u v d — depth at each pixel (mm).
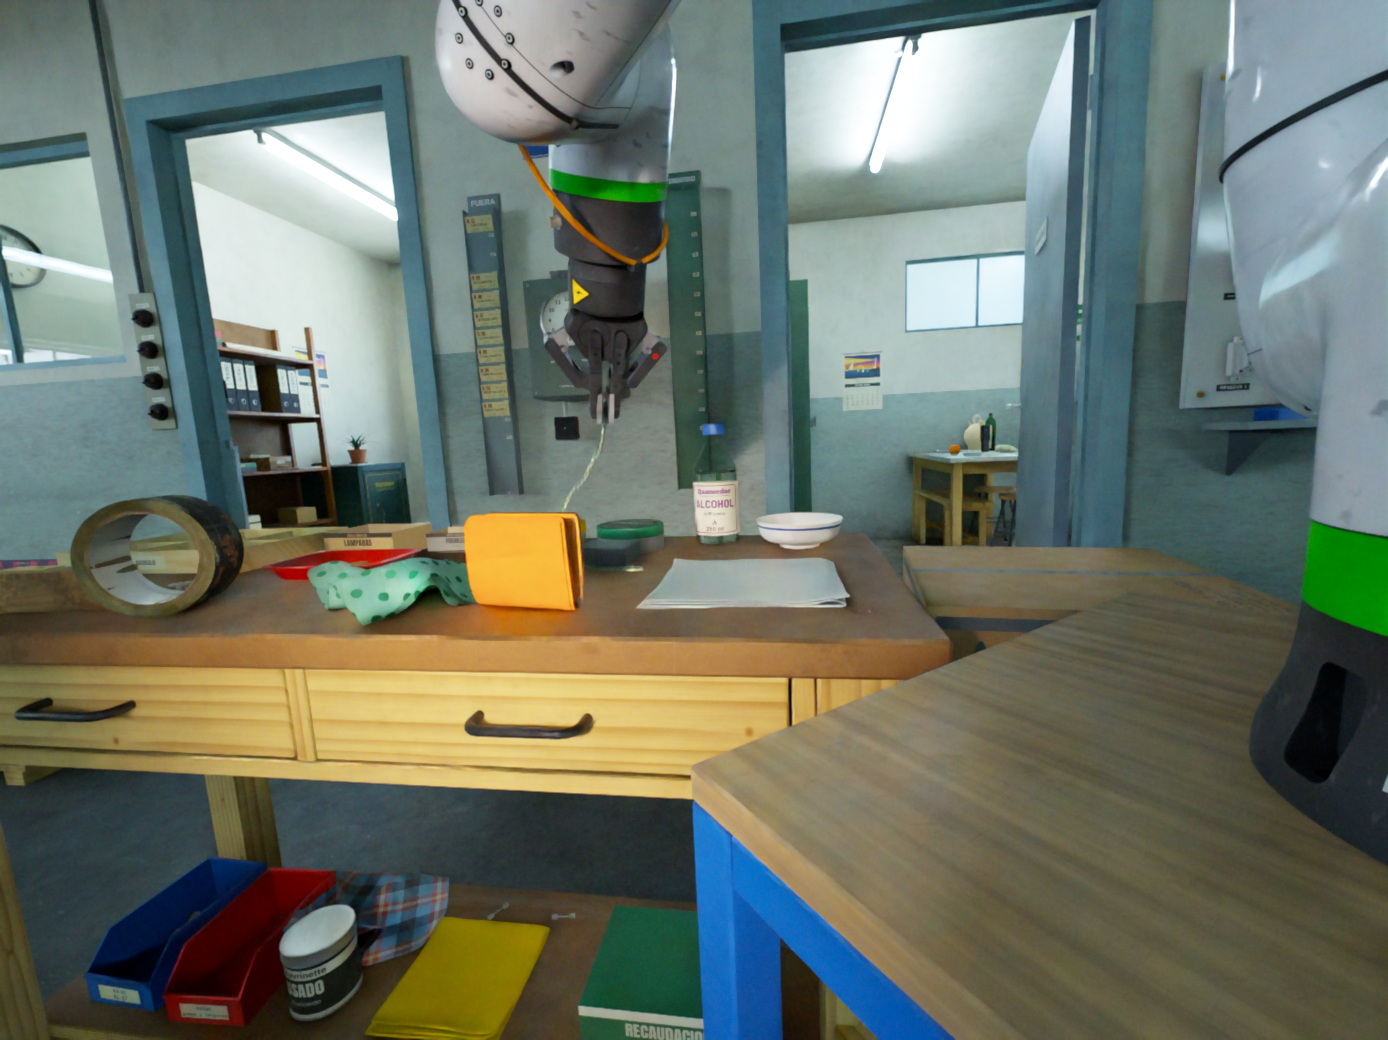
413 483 5786
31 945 1168
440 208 1815
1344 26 272
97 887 1321
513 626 469
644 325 597
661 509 1850
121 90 1914
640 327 596
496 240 1764
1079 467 1711
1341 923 154
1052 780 221
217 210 3854
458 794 1615
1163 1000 136
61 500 2187
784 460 1760
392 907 865
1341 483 193
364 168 3635
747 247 1698
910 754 243
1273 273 274
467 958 771
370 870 1336
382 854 1387
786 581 551
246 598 603
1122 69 1491
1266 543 1610
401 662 460
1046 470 1933
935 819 202
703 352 1725
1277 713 217
